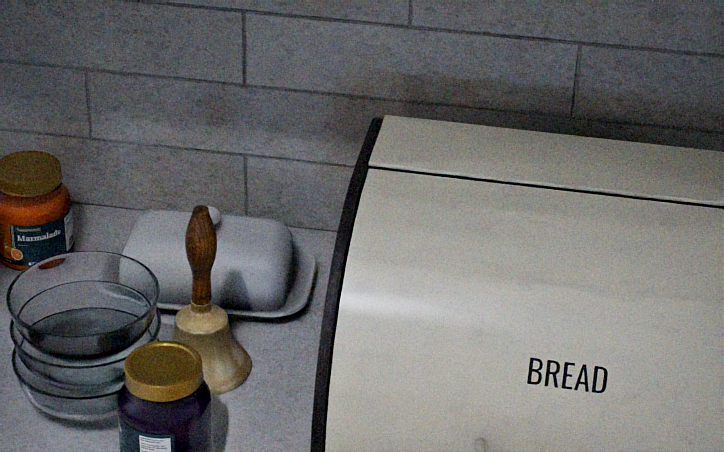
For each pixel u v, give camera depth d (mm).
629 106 1496
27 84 1585
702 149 1401
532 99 1508
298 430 1366
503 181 1447
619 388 1260
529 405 1271
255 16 1508
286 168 1588
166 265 1479
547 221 1316
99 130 1599
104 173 1625
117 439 1351
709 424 1253
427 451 1295
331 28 1502
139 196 1632
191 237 1352
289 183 1597
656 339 1261
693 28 1447
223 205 1622
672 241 1299
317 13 1497
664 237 1302
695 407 1253
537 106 1510
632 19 1451
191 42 1533
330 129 1558
